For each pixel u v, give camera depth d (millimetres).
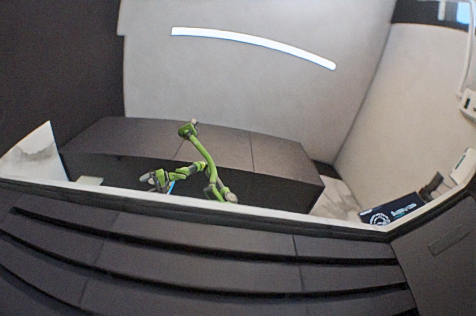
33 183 405
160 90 1733
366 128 1757
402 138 1248
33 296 233
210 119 2033
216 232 477
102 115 1429
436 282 385
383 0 743
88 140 1102
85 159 1053
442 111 761
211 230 478
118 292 308
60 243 330
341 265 517
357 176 1917
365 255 523
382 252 549
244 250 456
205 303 343
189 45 1402
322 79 1652
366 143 1768
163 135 1311
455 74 507
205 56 1506
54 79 651
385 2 753
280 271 432
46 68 527
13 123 447
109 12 826
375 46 1236
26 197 372
